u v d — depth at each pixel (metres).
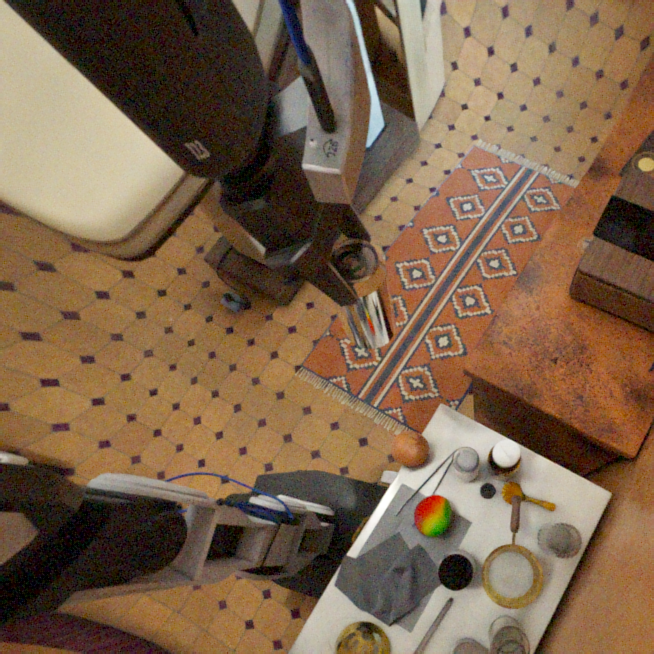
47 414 1.619
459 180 1.860
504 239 1.777
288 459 1.569
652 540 0.495
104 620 1.443
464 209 1.818
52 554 0.440
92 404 1.629
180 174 1.026
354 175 0.229
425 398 1.614
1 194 0.967
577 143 1.916
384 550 0.697
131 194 0.986
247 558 0.777
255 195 0.244
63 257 1.769
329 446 1.580
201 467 1.567
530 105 1.968
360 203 1.768
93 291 1.743
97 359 1.674
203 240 1.810
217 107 0.212
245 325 1.705
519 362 0.788
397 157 1.817
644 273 0.719
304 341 1.682
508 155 1.900
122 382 1.652
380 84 1.854
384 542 0.706
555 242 0.849
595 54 2.002
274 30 1.139
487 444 0.752
